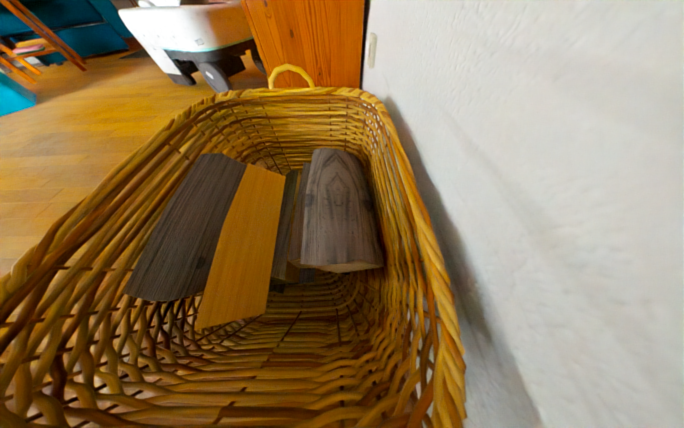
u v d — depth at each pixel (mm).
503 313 100
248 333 258
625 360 53
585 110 63
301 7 501
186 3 729
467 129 127
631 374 52
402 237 185
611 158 57
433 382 93
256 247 231
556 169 73
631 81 51
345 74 675
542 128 78
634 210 52
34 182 553
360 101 314
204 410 114
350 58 626
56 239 136
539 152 80
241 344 221
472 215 125
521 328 89
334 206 212
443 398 84
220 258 195
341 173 262
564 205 71
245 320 303
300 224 276
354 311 323
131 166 190
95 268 156
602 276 59
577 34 63
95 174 575
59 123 799
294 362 175
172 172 240
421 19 191
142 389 134
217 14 706
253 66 1288
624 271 54
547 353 77
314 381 147
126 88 1058
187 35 686
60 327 131
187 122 262
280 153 441
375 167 298
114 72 1270
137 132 735
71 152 653
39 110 896
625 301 54
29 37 1244
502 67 97
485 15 106
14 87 882
